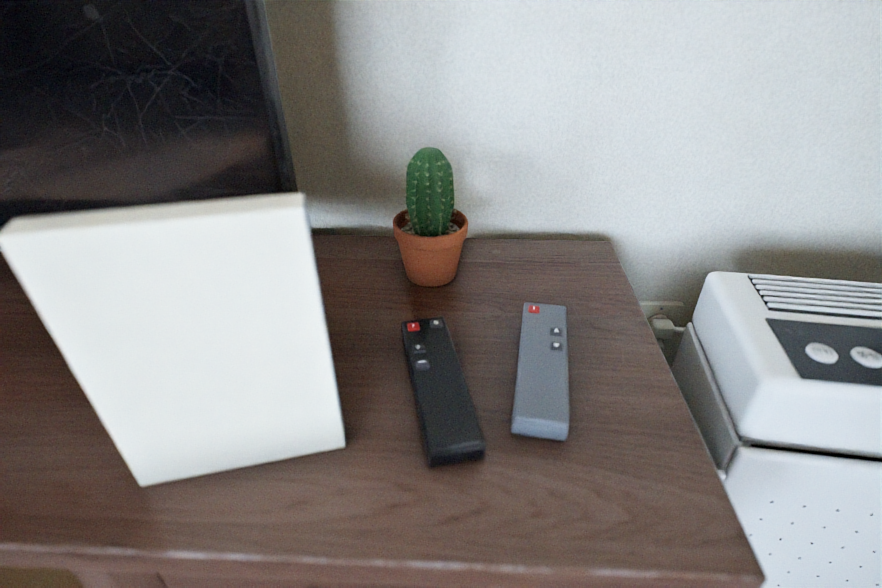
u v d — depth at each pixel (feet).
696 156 2.248
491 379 1.569
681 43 1.991
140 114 1.469
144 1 1.299
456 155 2.290
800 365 1.430
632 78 2.072
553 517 1.190
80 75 1.412
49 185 1.612
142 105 1.453
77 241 0.881
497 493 1.242
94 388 1.058
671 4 1.916
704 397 1.795
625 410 1.467
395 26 1.997
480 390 1.530
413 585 1.233
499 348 1.690
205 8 1.303
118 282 0.941
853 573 1.751
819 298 1.697
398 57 2.062
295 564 1.115
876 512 1.557
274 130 1.483
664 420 1.437
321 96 2.163
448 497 1.232
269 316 1.063
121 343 1.014
